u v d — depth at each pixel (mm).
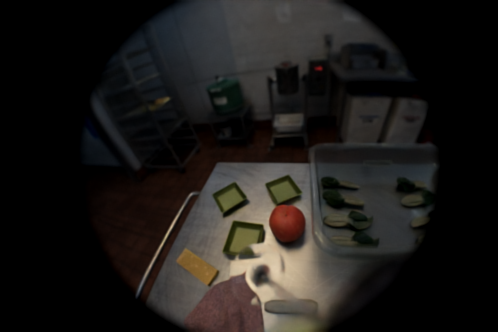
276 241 376
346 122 1717
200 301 293
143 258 1263
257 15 1662
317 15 1549
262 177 546
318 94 1748
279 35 1770
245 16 1688
